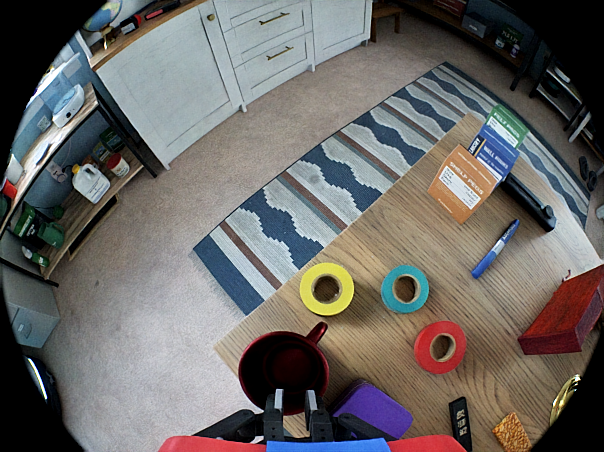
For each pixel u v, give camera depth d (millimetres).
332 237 1175
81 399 930
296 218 1214
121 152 1291
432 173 409
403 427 236
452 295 342
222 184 1309
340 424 163
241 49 1101
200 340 1057
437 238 372
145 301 1126
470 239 367
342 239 380
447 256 361
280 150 1356
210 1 763
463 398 279
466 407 274
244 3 879
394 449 55
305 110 1448
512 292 332
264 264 1152
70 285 1175
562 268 333
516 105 1452
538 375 277
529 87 1552
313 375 318
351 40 1519
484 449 248
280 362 325
